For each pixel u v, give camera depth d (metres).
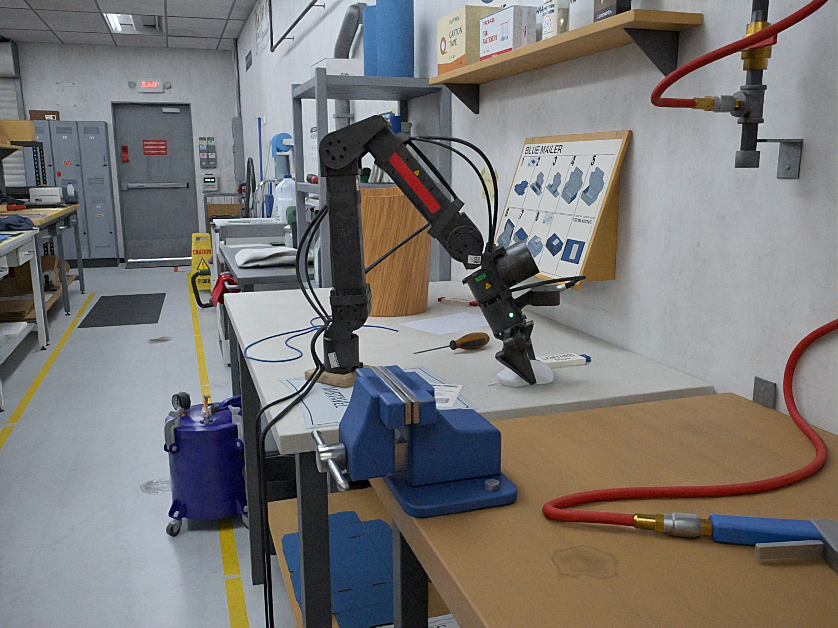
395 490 0.809
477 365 1.351
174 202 9.993
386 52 2.382
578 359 1.346
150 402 4.008
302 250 2.692
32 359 4.914
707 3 1.186
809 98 1.011
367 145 1.166
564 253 1.505
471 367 1.338
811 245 1.025
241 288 2.797
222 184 9.994
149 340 5.430
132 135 9.670
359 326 1.223
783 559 0.686
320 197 2.218
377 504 2.238
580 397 1.163
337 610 1.692
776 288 1.090
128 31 8.455
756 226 1.120
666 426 1.033
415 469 0.804
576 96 1.587
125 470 3.115
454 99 2.264
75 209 7.256
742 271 1.154
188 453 2.510
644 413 1.088
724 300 1.197
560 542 0.719
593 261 1.468
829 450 0.944
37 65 9.047
